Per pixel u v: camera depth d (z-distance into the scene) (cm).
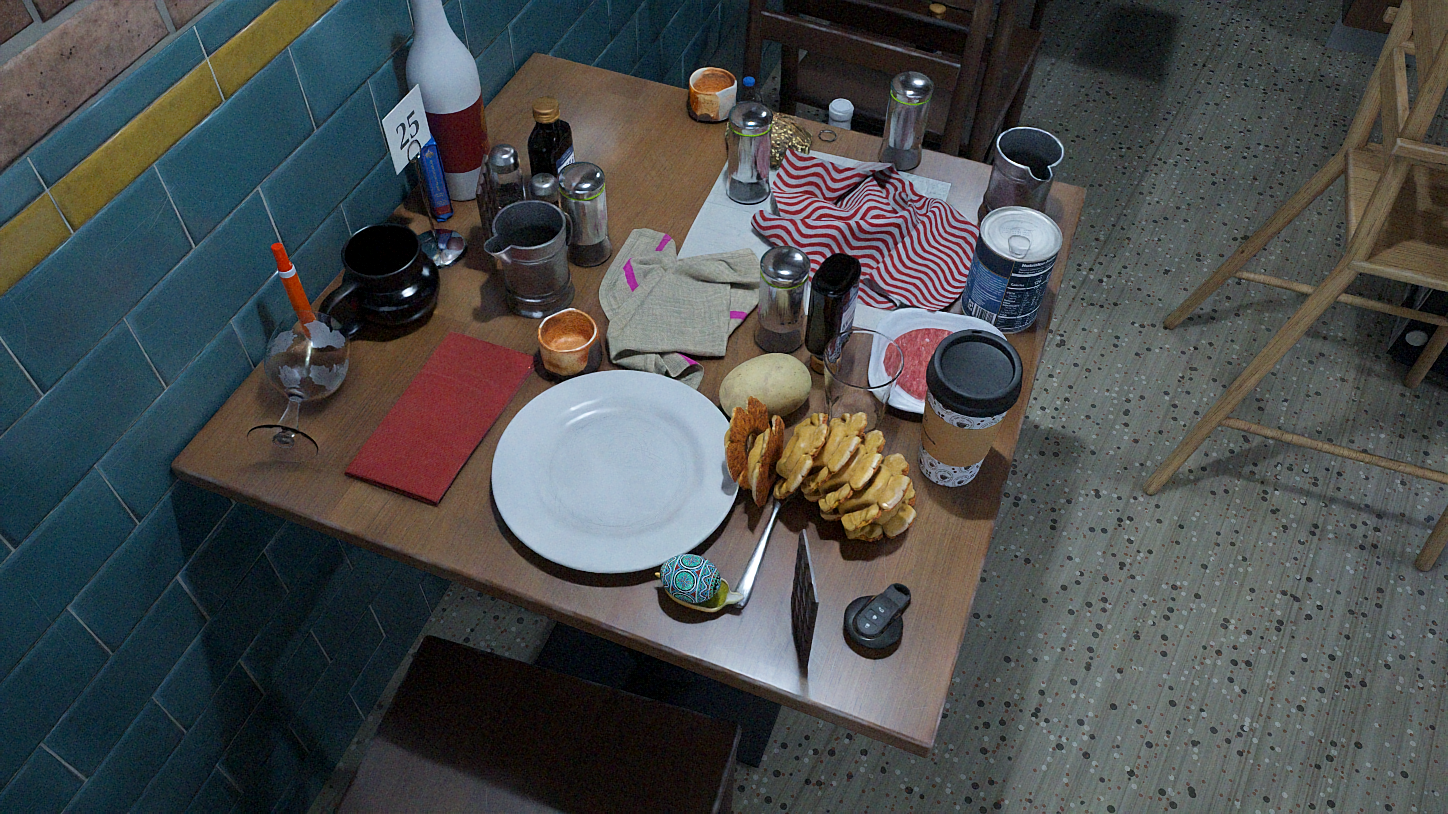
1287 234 246.0
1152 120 272.0
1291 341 171.0
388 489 108.1
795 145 138.9
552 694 125.5
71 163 88.8
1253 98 278.5
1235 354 222.7
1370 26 279.3
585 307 124.3
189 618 121.4
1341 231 246.9
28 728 103.1
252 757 142.4
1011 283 116.6
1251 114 274.2
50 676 103.8
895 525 105.3
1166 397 215.1
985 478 110.0
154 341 103.5
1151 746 170.2
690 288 124.6
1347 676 178.1
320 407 114.5
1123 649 180.6
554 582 101.8
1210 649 180.8
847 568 103.2
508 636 180.4
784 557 103.9
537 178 125.7
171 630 119.0
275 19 106.0
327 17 113.1
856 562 103.6
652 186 137.9
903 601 100.0
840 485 102.9
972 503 108.1
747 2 245.2
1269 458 206.0
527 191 136.9
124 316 99.4
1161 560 191.5
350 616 156.0
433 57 120.5
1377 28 279.0
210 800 136.2
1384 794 166.0
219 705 131.9
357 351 119.6
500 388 115.8
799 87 200.8
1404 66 159.0
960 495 108.7
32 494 95.1
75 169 89.6
